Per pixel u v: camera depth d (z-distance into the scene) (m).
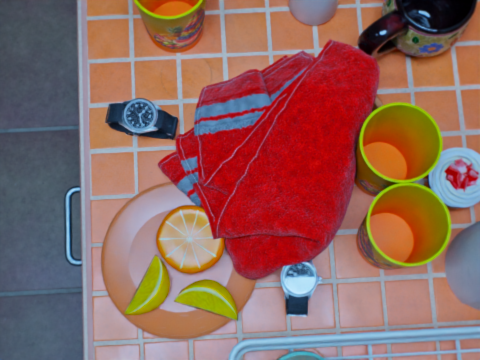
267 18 1.015
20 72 1.970
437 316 0.946
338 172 0.886
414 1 1.005
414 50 0.950
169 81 0.998
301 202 0.877
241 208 0.893
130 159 0.979
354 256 0.958
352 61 0.907
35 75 1.969
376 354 0.937
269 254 0.894
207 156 0.945
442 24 1.000
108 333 0.939
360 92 0.896
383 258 0.846
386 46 0.961
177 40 0.957
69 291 1.872
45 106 1.954
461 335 0.920
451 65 1.005
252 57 1.004
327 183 0.882
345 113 0.888
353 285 0.952
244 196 0.898
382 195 0.855
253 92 0.935
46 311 1.861
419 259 0.882
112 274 0.937
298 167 0.889
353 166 0.896
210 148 0.945
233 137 0.935
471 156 0.937
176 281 0.942
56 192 1.914
